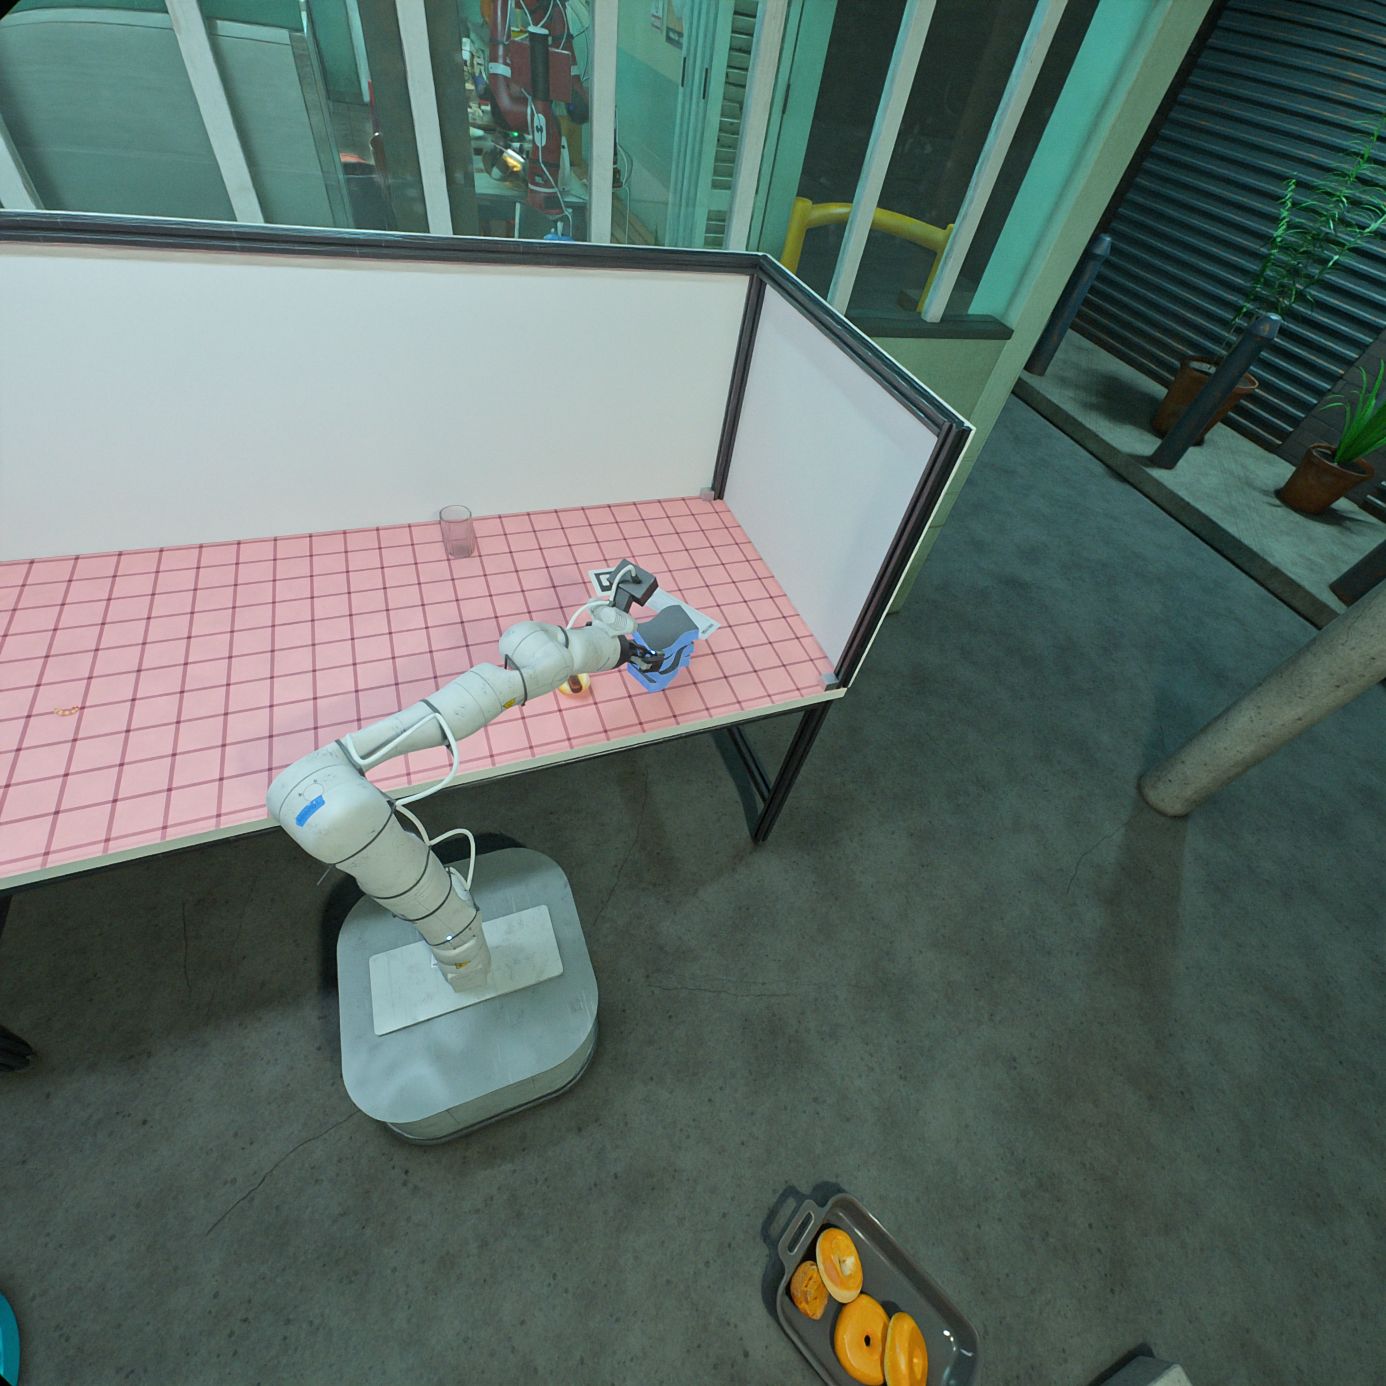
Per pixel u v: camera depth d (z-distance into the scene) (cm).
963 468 217.2
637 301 130.0
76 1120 126.6
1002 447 389.0
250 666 115.7
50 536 122.3
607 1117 140.3
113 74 98.5
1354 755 256.6
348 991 121.8
